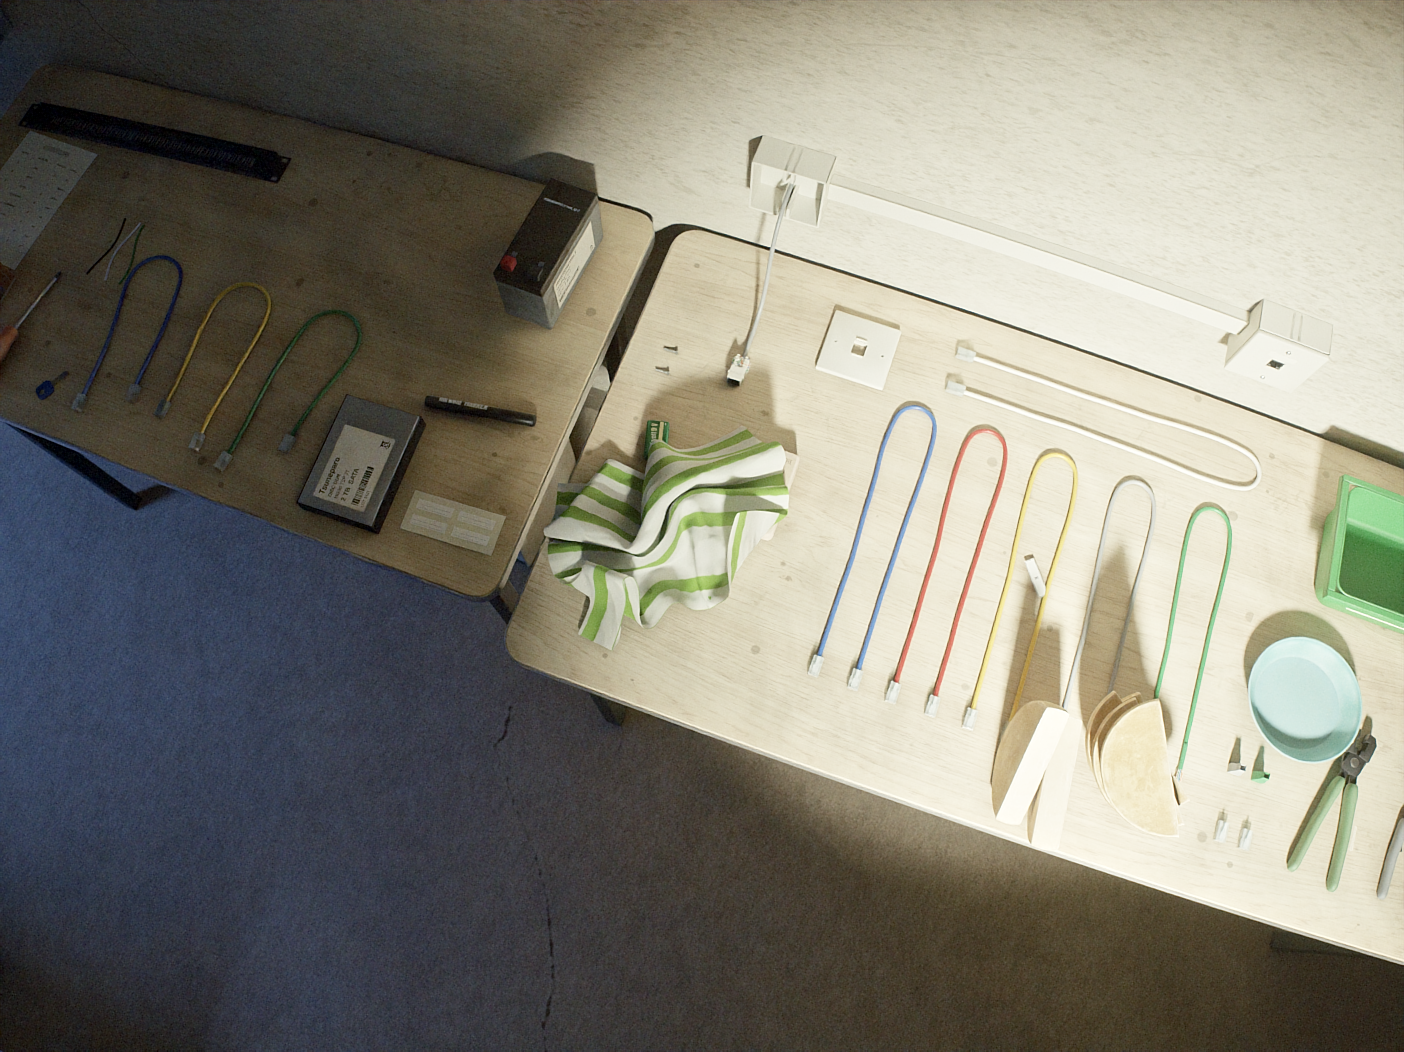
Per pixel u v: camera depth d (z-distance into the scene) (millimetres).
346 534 1203
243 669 1898
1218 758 1118
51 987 1705
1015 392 1260
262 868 1783
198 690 1885
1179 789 1037
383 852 1794
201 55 1338
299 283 1312
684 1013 1710
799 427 1245
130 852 1788
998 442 1239
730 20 987
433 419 1250
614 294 1303
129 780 1829
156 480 1234
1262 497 1217
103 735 1856
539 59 1137
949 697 1142
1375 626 1164
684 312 1295
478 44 1145
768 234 1307
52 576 1955
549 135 1268
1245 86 830
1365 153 837
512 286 1219
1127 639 1162
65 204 1361
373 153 1378
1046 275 1181
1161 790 989
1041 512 1211
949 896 1770
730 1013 1710
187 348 1284
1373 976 1707
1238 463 1231
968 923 1755
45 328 1297
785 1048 1691
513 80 1188
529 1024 1703
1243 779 1110
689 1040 1696
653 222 1373
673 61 1069
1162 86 868
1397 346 1046
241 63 1329
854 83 1009
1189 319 1153
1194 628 1165
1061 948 1739
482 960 1737
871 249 1260
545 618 1172
